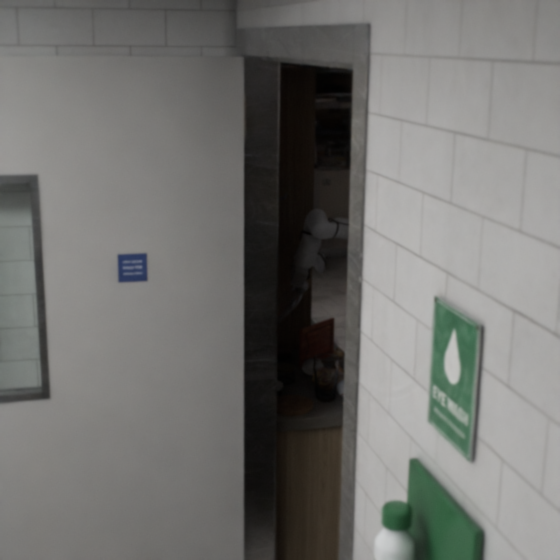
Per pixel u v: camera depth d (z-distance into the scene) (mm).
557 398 1060
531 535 1135
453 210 1304
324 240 9296
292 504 3140
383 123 1551
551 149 1043
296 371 3479
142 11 2572
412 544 1415
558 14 1013
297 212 3579
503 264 1169
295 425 3046
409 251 1470
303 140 3514
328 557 3229
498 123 1161
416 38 1397
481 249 1226
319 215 3157
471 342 1254
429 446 1433
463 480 1319
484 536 1262
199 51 2639
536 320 1097
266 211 2703
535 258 1091
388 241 1558
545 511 1099
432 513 1394
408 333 1493
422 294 1428
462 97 1256
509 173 1141
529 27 1075
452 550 1329
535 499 1121
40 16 2509
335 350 3444
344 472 1847
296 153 3520
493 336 1206
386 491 1633
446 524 1345
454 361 1311
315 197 8864
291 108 3471
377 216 1603
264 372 2829
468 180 1252
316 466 3127
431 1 1336
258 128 2636
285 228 3583
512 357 1159
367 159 1637
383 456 1638
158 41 2604
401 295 1514
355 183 1688
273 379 2843
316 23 1889
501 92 1149
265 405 2858
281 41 2142
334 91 12966
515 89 1115
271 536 2979
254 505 2935
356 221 1694
